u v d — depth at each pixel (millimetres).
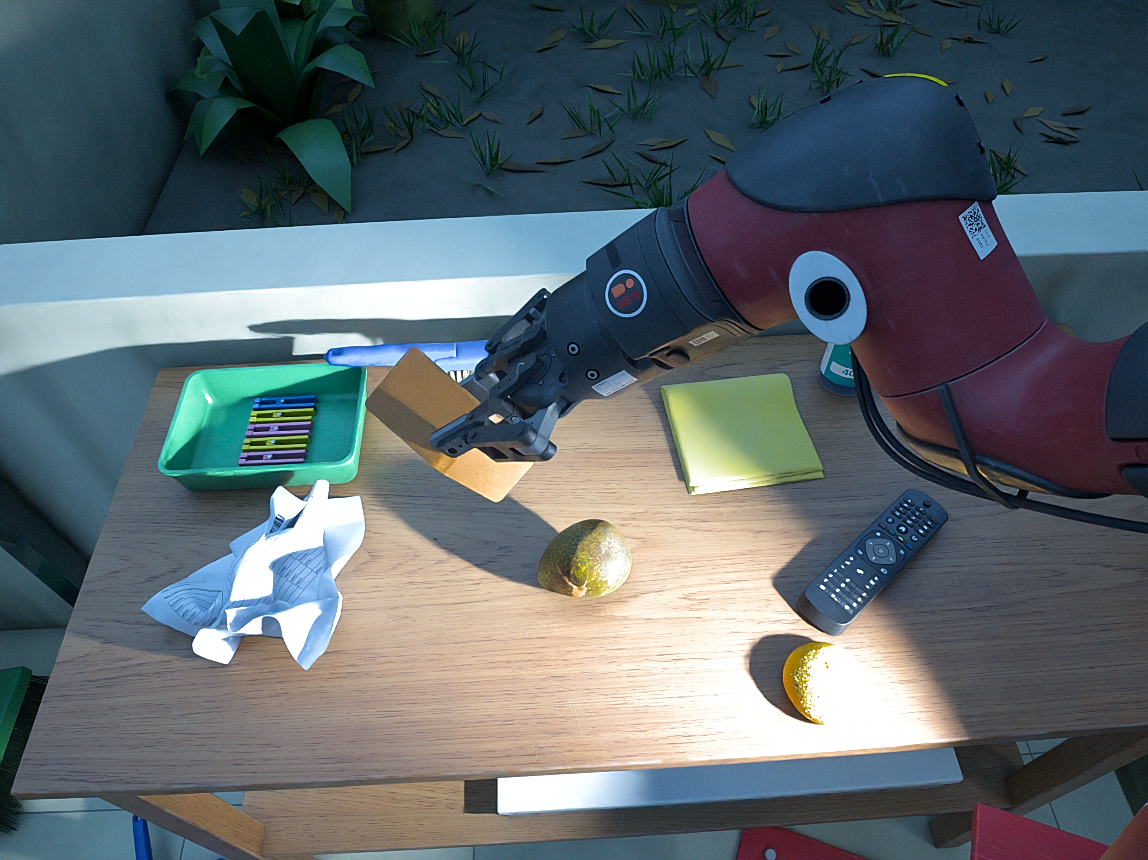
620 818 1037
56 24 1870
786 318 393
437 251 916
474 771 652
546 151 2445
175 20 2515
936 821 1262
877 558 742
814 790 1001
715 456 839
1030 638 713
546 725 674
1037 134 2474
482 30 2971
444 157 2435
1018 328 341
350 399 903
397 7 2834
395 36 2917
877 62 2774
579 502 815
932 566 762
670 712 679
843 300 415
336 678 703
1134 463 289
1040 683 687
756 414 877
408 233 938
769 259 361
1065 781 921
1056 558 764
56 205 1850
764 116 2472
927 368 352
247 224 2244
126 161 2182
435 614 740
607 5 3089
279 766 656
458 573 767
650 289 367
